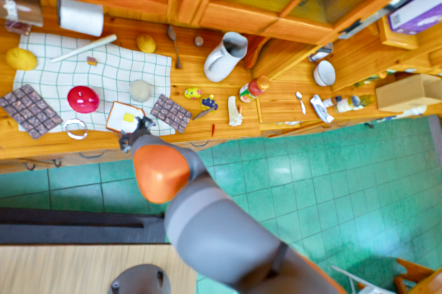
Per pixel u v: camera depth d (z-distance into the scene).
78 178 1.431
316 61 1.239
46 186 1.353
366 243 2.615
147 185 0.427
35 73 0.661
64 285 0.670
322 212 2.359
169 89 0.838
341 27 0.527
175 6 0.405
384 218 2.831
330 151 2.533
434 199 3.467
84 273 0.695
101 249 0.723
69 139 0.679
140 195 1.583
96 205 1.456
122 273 0.733
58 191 1.376
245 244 0.293
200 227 0.298
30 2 0.394
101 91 0.734
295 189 2.232
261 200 2.034
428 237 3.249
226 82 0.957
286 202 2.160
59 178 1.387
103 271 0.718
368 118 1.568
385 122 3.117
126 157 1.304
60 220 1.244
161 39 0.850
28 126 0.631
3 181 1.269
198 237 0.293
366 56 1.076
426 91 1.414
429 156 3.568
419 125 3.547
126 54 0.784
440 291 2.366
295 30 0.511
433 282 2.327
